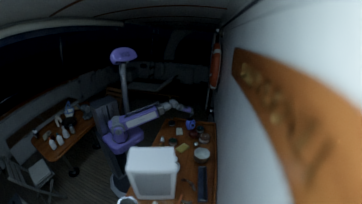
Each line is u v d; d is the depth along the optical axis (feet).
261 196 0.759
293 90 0.648
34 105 6.168
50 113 6.865
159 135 4.117
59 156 3.163
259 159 1.035
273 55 1.023
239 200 1.131
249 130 1.469
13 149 3.158
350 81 0.206
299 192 0.354
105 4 2.799
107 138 3.399
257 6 1.340
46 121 6.157
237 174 1.487
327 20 0.291
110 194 4.324
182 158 3.302
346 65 0.225
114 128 3.070
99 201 3.864
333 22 0.250
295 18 0.598
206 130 4.428
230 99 2.827
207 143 3.831
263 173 0.879
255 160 1.112
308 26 0.476
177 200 2.200
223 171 2.285
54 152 3.217
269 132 0.899
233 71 2.574
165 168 1.780
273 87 0.935
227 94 3.238
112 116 3.670
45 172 2.897
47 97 7.419
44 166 3.108
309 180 0.320
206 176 2.720
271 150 0.870
